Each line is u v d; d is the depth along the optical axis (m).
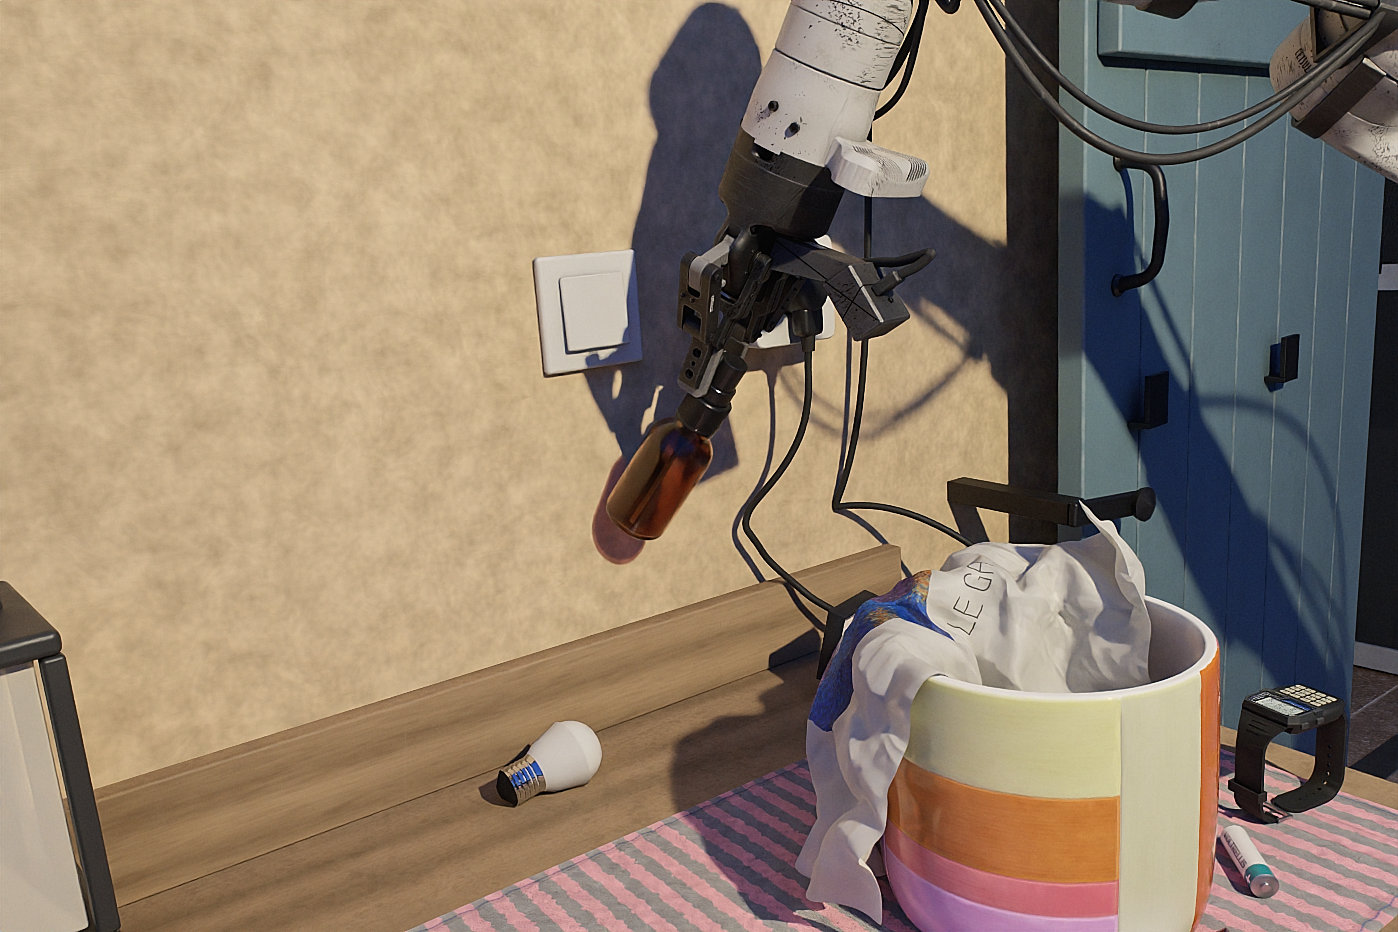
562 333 0.789
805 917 0.595
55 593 0.631
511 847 0.687
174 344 0.649
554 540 0.818
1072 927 0.508
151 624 0.663
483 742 0.779
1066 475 1.023
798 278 0.764
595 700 0.830
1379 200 1.402
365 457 0.726
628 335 0.814
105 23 0.607
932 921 0.547
